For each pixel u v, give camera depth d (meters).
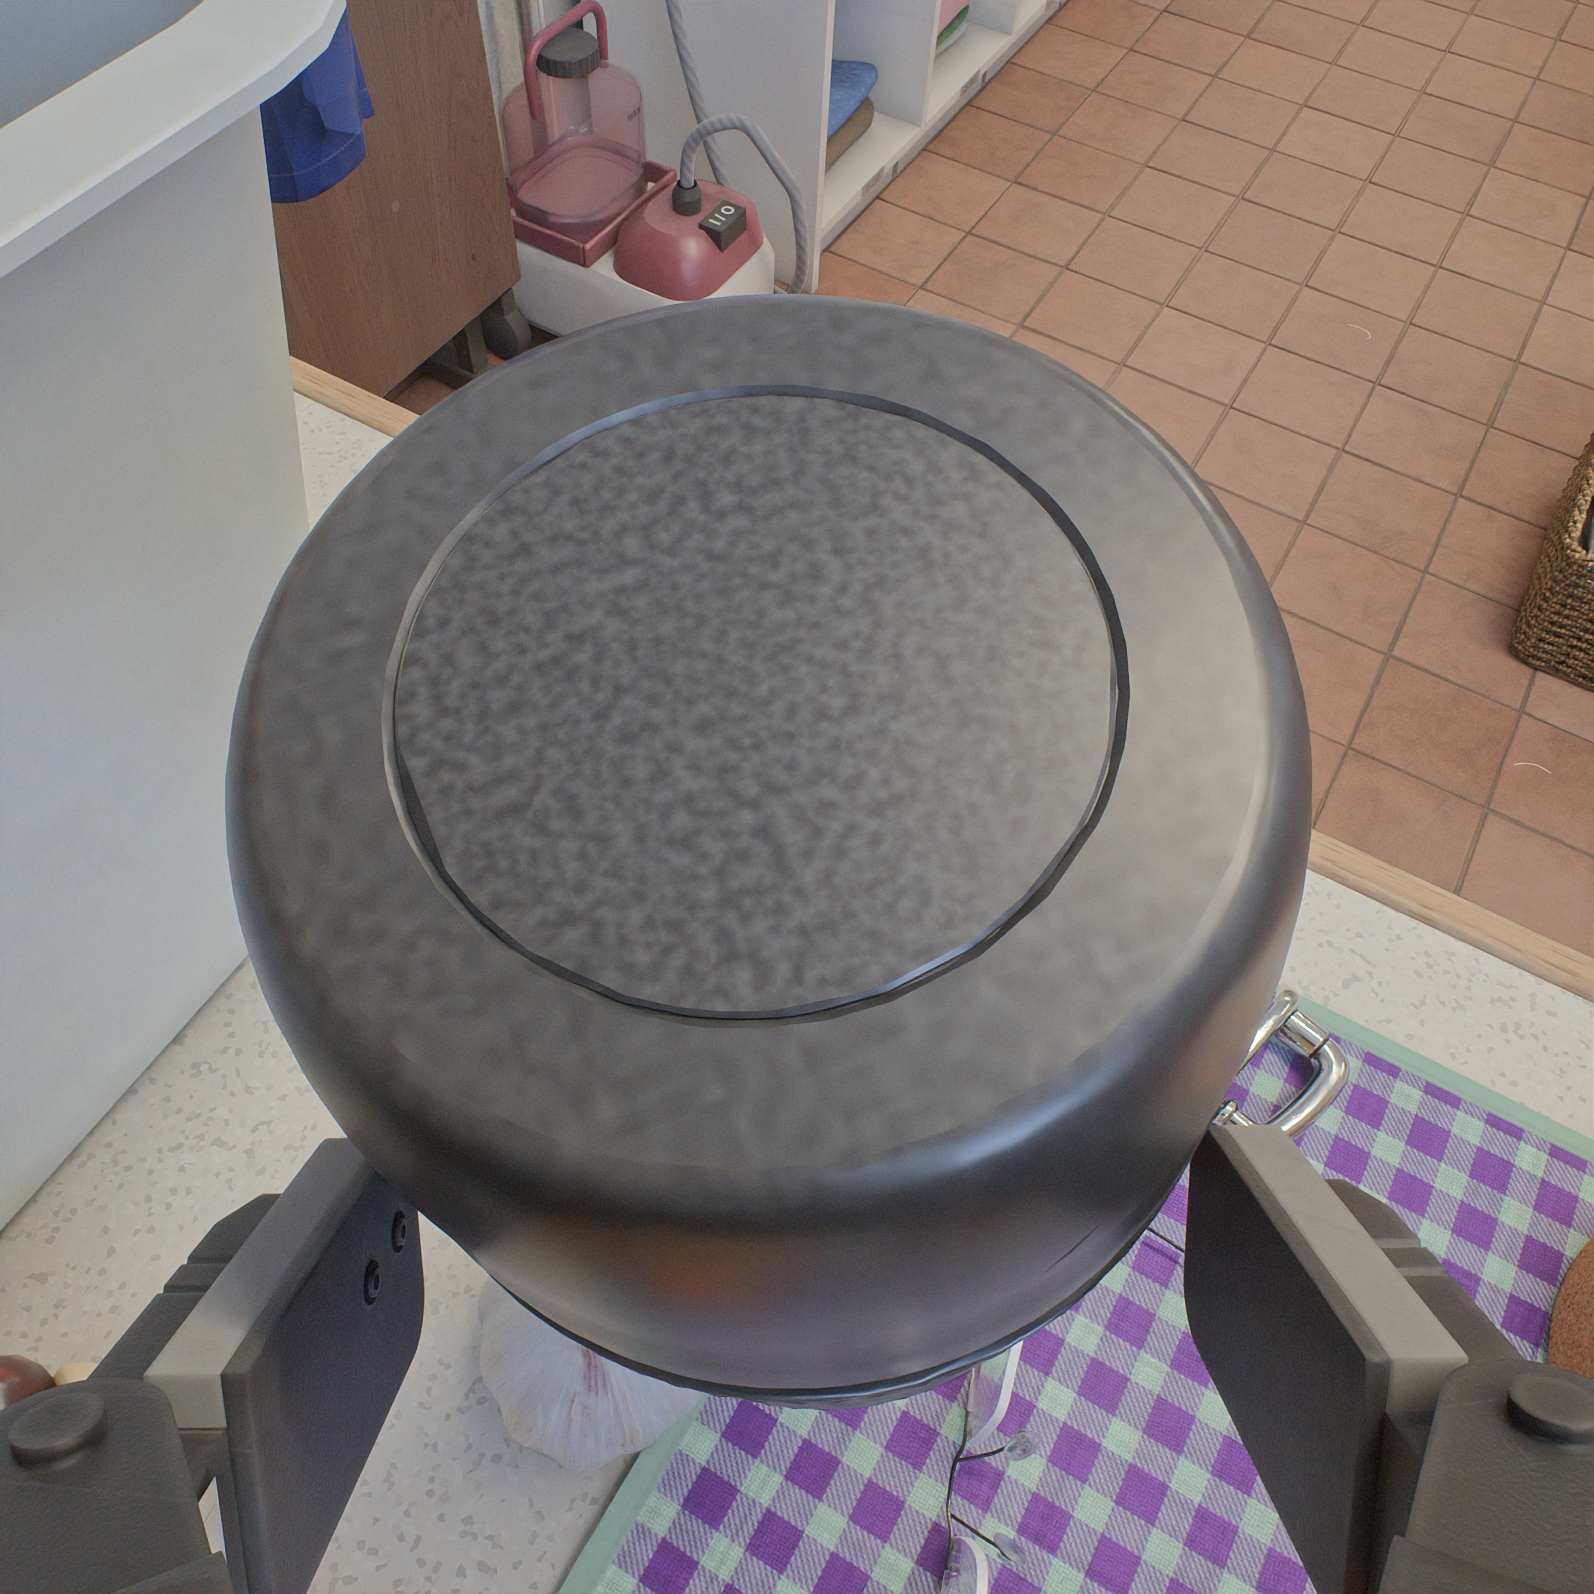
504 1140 0.068
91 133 0.164
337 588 0.083
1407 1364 0.085
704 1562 0.271
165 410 0.210
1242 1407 0.108
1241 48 2.362
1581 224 2.105
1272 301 1.969
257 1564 0.088
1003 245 2.020
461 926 0.073
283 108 0.713
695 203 1.623
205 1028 0.334
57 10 0.216
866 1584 0.270
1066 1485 0.281
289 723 0.079
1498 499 1.755
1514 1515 0.070
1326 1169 0.321
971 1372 0.293
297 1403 0.093
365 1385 0.108
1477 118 2.265
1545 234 2.086
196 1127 0.320
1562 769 1.518
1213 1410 0.291
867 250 1.997
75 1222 0.307
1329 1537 0.091
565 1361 0.257
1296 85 2.300
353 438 0.451
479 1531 0.276
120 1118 0.320
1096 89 2.268
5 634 0.205
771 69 1.695
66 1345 0.292
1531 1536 0.068
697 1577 0.270
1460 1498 0.071
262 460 0.239
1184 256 2.020
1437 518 1.734
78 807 0.244
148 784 0.260
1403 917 0.364
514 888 0.074
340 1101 0.074
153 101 0.169
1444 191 2.140
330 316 1.383
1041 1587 0.271
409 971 0.072
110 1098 0.313
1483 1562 0.067
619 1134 0.067
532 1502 0.279
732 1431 0.285
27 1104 0.281
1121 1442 0.286
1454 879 1.431
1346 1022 0.343
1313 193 2.123
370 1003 0.071
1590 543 1.561
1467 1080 0.335
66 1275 0.300
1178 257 2.018
